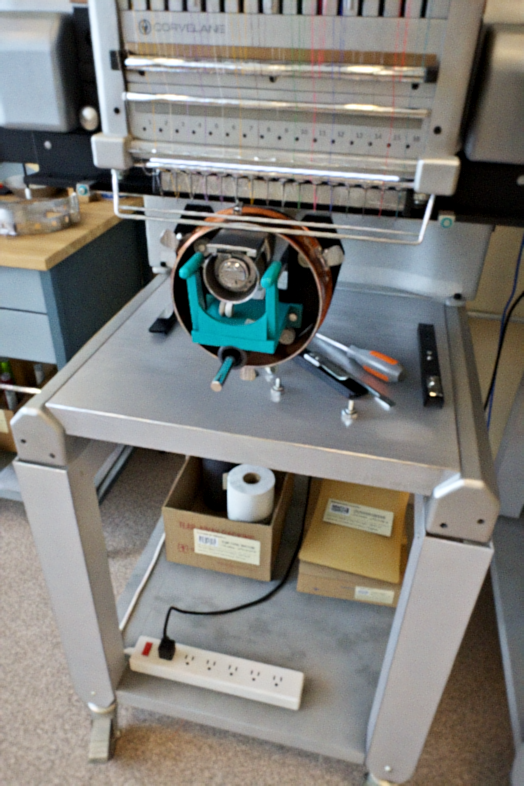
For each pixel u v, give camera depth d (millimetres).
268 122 447
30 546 1591
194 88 446
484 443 704
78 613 929
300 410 727
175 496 1280
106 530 1647
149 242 1100
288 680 1035
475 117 499
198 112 453
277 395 755
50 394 745
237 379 786
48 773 1118
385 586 1182
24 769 1123
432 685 819
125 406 725
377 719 896
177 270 614
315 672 1085
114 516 1693
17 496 1493
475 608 1457
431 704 843
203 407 727
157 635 1141
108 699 1061
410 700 850
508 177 574
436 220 573
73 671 1035
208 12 418
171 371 799
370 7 394
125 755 1148
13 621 1394
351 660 1107
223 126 456
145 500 1752
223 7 432
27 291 1146
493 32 476
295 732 993
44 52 547
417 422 711
